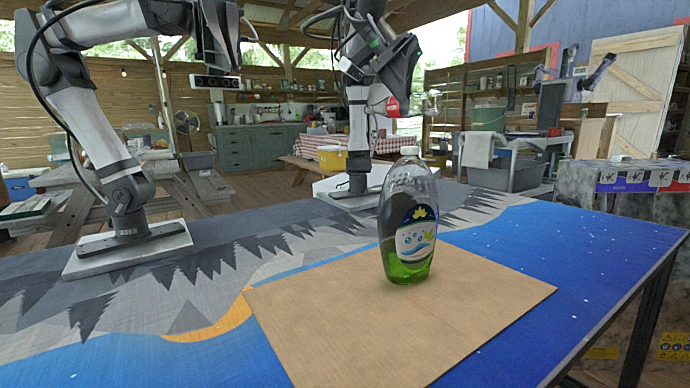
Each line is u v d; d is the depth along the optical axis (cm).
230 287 51.2
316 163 387.7
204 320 43.1
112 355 37.2
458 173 221.6
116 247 63.1
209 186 275.7
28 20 51.5
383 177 212.8
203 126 554.3
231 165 539.4
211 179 306.5
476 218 80.4
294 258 60.9
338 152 324.4
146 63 483.7
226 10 48.8
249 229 77.3
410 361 34.4
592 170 110.9
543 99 315.4
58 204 230.4
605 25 448.2
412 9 604.2
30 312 46.1
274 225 79.6
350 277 52.5
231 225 80.6
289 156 462.1
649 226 71.7
